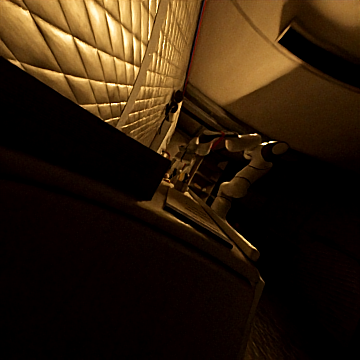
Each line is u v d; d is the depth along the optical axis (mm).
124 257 141
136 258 143
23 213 124
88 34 235
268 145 551
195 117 1503
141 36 348
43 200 125
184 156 594
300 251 2062
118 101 352
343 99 866
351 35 681
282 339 1156
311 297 1886
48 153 136
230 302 162
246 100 1041
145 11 339
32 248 129
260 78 876
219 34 799
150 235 143
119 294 144
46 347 140
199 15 713
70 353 144
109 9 257
